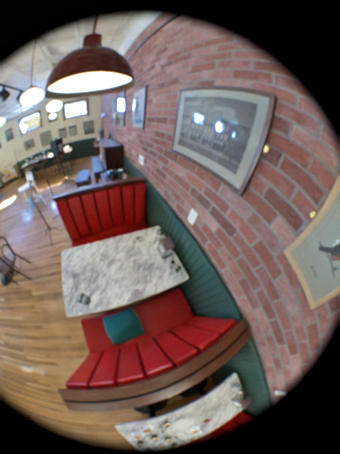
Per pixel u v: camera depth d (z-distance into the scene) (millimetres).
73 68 66
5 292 1134
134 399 189
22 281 1381
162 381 268
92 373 364
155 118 865
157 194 1256
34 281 1442
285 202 240
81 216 1364
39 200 2895
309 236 143
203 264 839
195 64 209
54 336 979
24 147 3431
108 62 80
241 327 406
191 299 1079
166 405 410
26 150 3604
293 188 189
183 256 1100
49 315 1163
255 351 283
